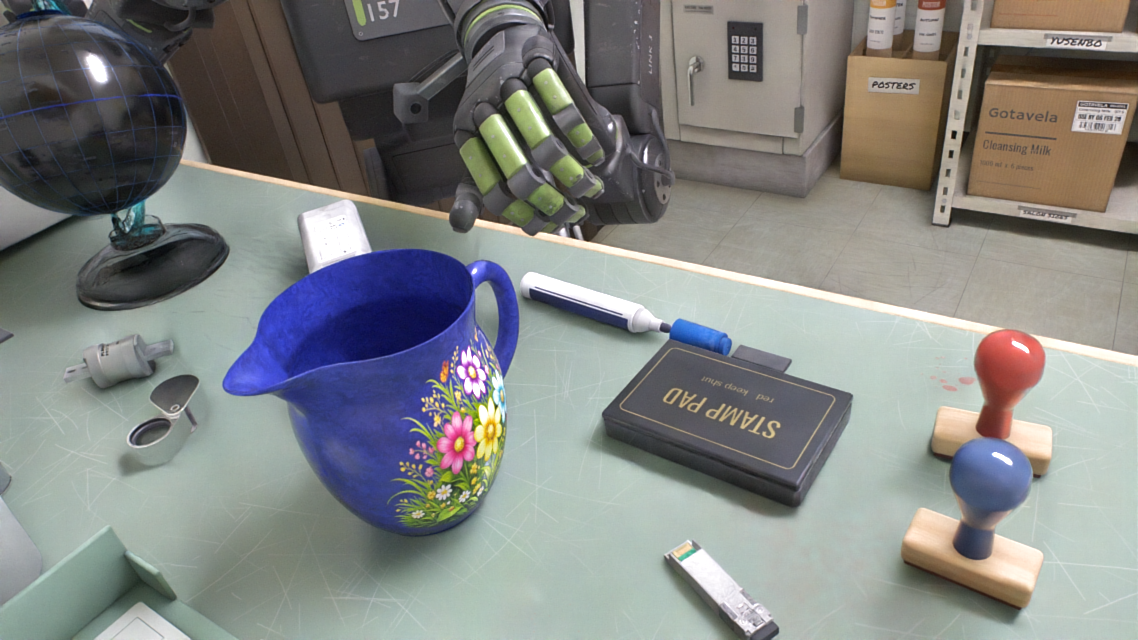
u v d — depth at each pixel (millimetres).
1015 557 333
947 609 336
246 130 1322
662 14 2176
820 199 2261
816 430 404
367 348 424
